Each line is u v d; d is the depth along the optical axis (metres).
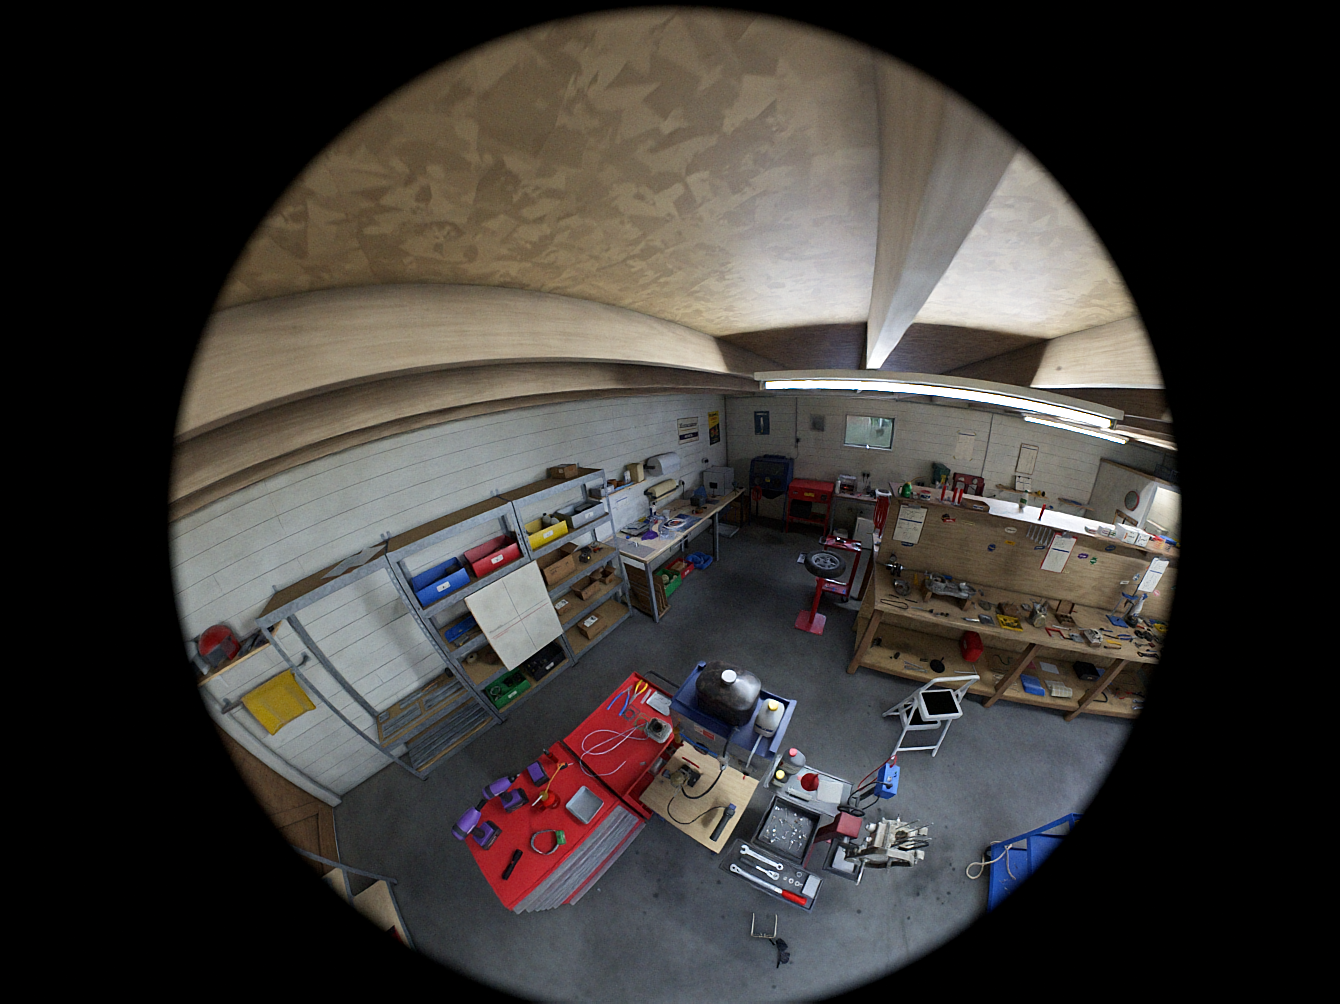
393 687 1.270
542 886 0.427
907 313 0.236
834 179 0.145
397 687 1.297
